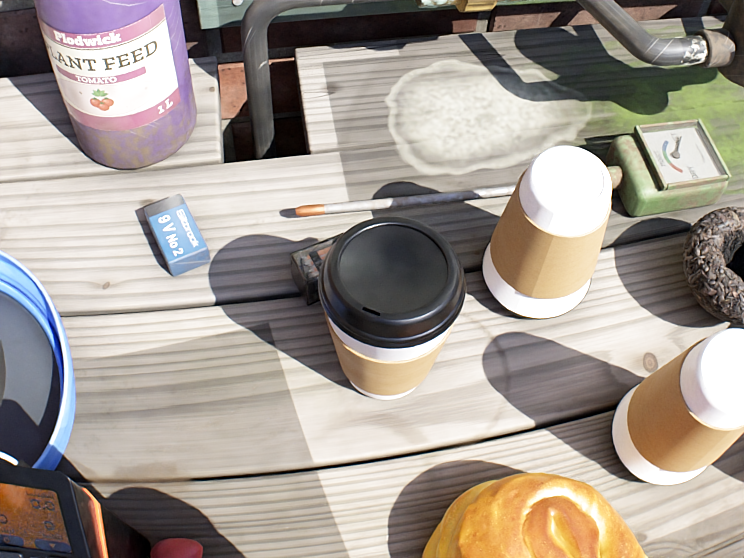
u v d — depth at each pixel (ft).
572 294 1.333
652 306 1.437
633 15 2.191
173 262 1.353
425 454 1.187
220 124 1.728
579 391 1.293
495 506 0.991
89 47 1.299
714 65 1.563
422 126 1.740
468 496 1.050
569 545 0.937
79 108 1.427
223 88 2.024
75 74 1.352
